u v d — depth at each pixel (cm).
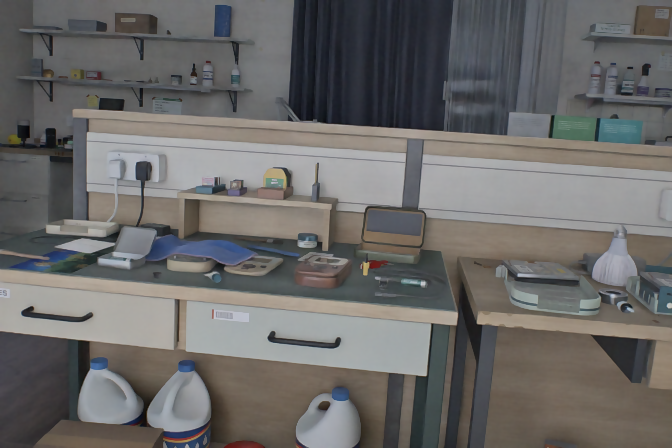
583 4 391.2
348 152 156.6
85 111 162.6
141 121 161.5
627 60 393.4
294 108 409.8
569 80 399.3
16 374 242.6
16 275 114.5
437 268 137.3
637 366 113.2
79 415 154.4
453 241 158.3
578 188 151.6
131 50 428.2
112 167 156.7
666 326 107.9
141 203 158.6
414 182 156.1
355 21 397.6
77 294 115.2
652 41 379.1
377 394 166.9
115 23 408.6
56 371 248.0
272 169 150.8
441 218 156.6
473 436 115.9
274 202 147.4
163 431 150.5
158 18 422.7
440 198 155.8
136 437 145.7
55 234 147.4
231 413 172.6
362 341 110.4
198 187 150.1
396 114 403.6
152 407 157.7
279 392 170.0
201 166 161.4
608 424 161.1
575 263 155.7
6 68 408.6
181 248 129.3
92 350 174.4
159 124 162.1
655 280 119.7
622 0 388.2
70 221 155.1
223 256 128.2
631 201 150.7
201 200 160.8
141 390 174.6
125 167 159.3
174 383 155.7
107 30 427.9
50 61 435.9
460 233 157.8
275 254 141.1
